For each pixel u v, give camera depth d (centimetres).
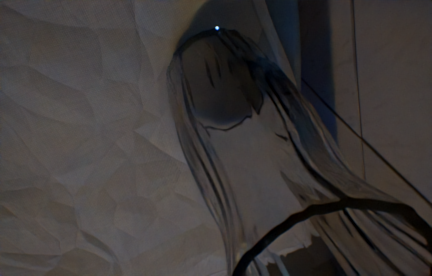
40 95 29.0
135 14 27.0
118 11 26.8
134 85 29.4
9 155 31.0
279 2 27.9
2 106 29.1
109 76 28.9
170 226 36.3
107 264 37.3
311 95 47.1
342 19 31.6
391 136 28.9
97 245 36.2
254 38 28.6
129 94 29.7
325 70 39.3
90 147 31.5
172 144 32.2
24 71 28.1
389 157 30.3
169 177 33.7
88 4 26.4
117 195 34.0
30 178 32.1
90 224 35.1
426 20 21.2
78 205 34.0
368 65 29.3
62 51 27.7
